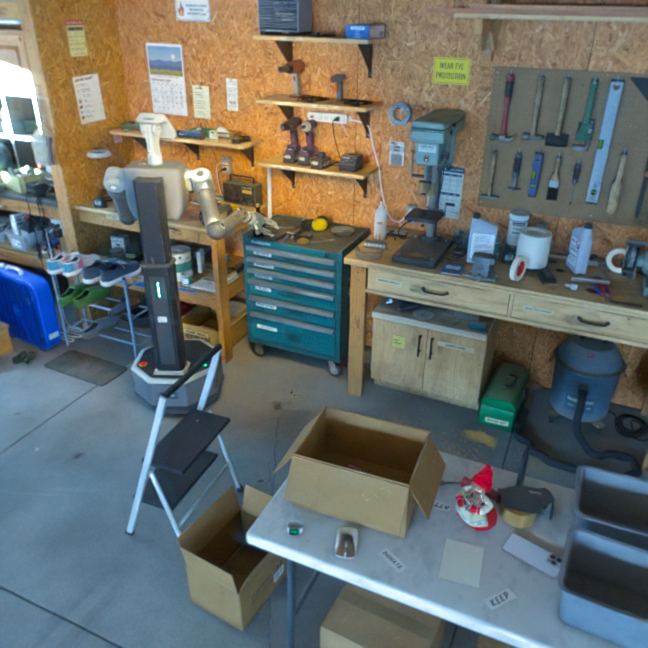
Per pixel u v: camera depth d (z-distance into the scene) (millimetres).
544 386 3785
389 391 3733
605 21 2855
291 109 3682
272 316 3817
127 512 2827
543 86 3055
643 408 3525
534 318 3000
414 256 3200
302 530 1777
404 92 3376
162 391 3367
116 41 3964
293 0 3279
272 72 3645
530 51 3036
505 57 3094
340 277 3501
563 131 3128
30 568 2542
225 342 3923
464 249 3388
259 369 3935
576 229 3091
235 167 4036
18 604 2391
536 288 2945
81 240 4031
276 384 3784
